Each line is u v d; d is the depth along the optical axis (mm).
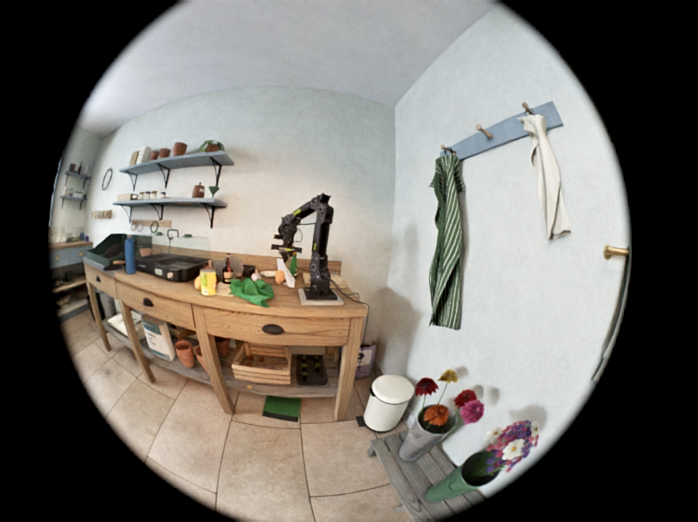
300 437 627
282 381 852
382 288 1425
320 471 389
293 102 1172
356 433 694
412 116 1080
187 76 647
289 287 949
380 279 1416
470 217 655
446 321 671
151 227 948
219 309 631
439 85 716
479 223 604
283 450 502
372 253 1387
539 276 315
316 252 804
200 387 765
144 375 487
